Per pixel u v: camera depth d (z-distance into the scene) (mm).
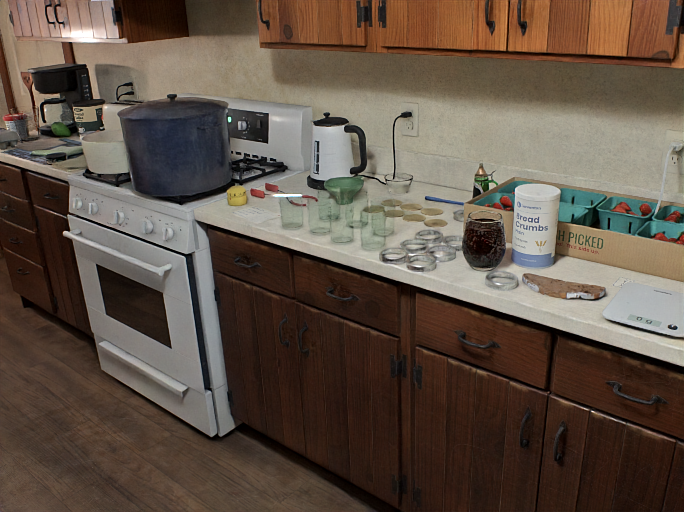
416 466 1805
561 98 1844
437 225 1834
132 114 2038
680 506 1320
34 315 3431
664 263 1457
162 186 2079
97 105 3093
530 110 1916
